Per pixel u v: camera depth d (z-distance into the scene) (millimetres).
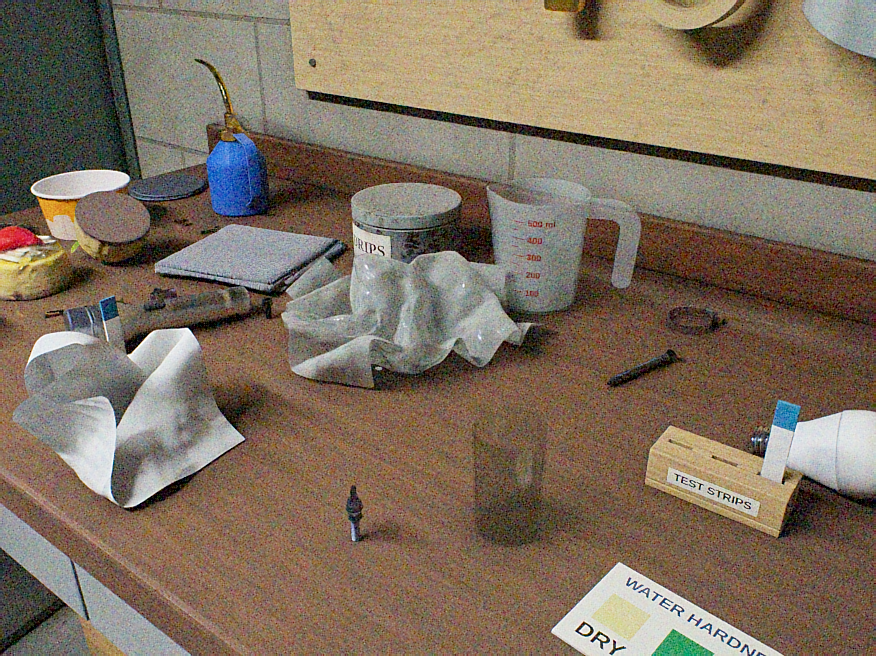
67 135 1354
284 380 660
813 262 764
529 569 465
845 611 437
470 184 982
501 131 950
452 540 487
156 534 492
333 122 1115
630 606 437
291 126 1170
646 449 573
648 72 794
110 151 1435
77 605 636
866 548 482
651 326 752
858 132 700
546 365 684
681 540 488
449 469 552
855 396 640
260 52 1152
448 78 944
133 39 1327
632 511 512
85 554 500
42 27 1271
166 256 910
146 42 1308
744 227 813
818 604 442
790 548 482
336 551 478
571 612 434
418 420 607
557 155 915
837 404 629
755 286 808
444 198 880
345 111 1093
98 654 1173
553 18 835
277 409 620
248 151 978
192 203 1087
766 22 712
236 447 574
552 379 663
